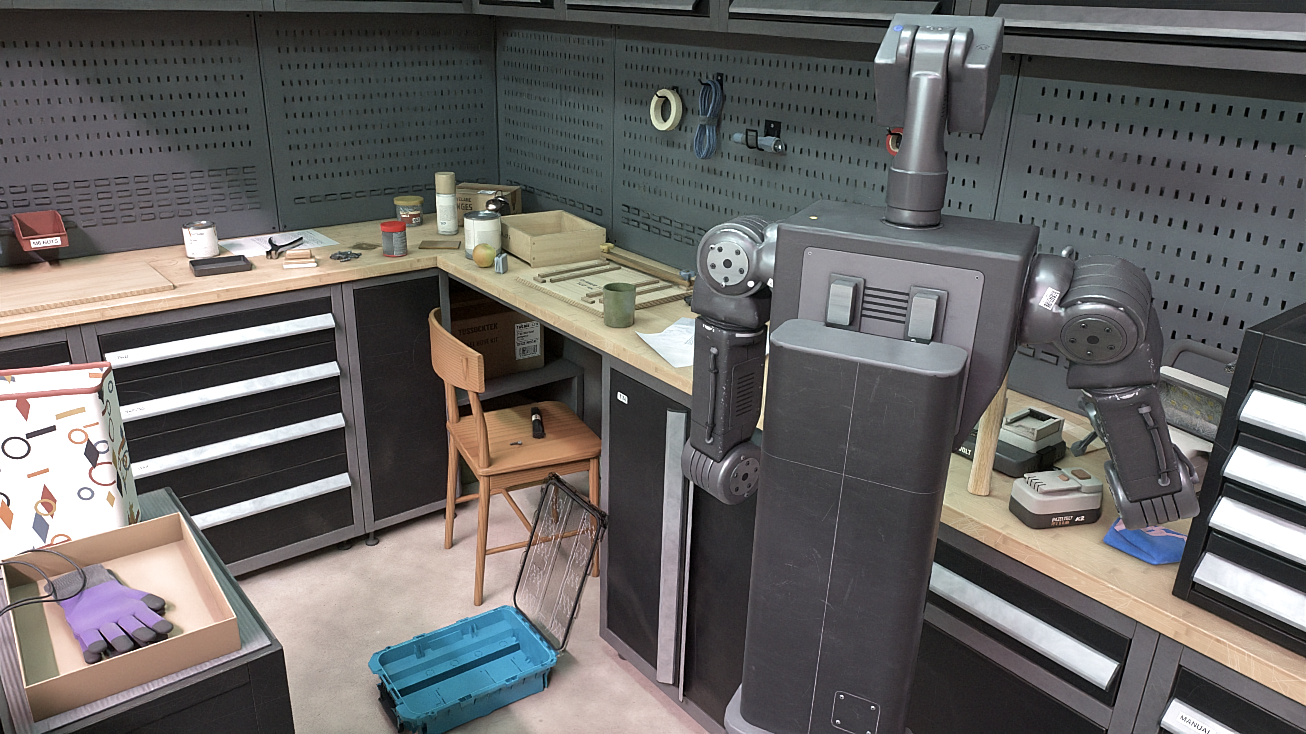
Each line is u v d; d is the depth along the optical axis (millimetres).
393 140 3237
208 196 2922
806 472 1011
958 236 1021
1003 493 1588
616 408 2291
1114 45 1509
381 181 3255
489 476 2673
